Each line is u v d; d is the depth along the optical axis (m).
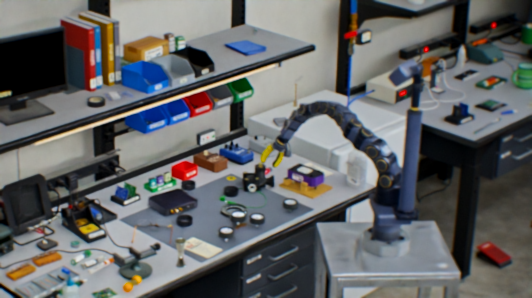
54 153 4.423
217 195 4.372
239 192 4.396
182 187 4.419
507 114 5.134
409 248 3.987
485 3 6.237
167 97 3.997
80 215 4.124
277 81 5.219
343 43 5.270
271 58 4.333
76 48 3.984
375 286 3.843
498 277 5.327
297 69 5.292
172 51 4.196
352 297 5.033
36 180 4.065
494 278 5.319
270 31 4.647
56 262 3.897
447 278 3.835
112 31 3.991
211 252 3.949
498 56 5.768
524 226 5.803
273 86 5.210
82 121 3.761
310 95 5.263
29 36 3.704
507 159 5.177
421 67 3.620
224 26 4.867
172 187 4.446
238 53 4.388
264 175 4.403
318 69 5.400
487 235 5.716
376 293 5.200
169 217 4.202
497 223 5.836
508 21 6.051
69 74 4.062
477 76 5.604
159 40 4.273
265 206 4.281
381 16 5.079
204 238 4.048
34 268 3.828
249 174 4.451
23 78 3.743
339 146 4.736
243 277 4.106
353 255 3.943
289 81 5.278
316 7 5.252
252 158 4.654
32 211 4.076
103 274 3.819
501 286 5.250
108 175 4.467
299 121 4.252
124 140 4.662
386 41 5.709
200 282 4.291
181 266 3.855
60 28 3.764
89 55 3.947
